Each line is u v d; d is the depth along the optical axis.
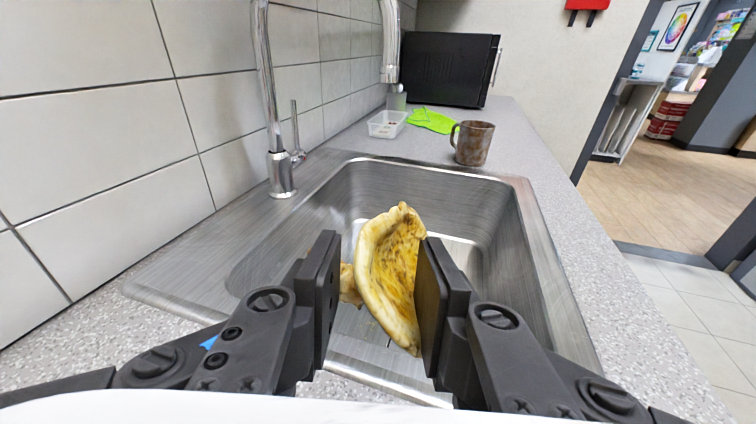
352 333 0.466
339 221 0.668
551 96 1.564
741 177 3.073
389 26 0.324
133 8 0.295
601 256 0.395
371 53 1.001
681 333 1.343
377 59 1.076
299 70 0.601
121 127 0.305
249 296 0.064
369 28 0.937
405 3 1.304
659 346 0.278
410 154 0.726
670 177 3.005
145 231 0.352
